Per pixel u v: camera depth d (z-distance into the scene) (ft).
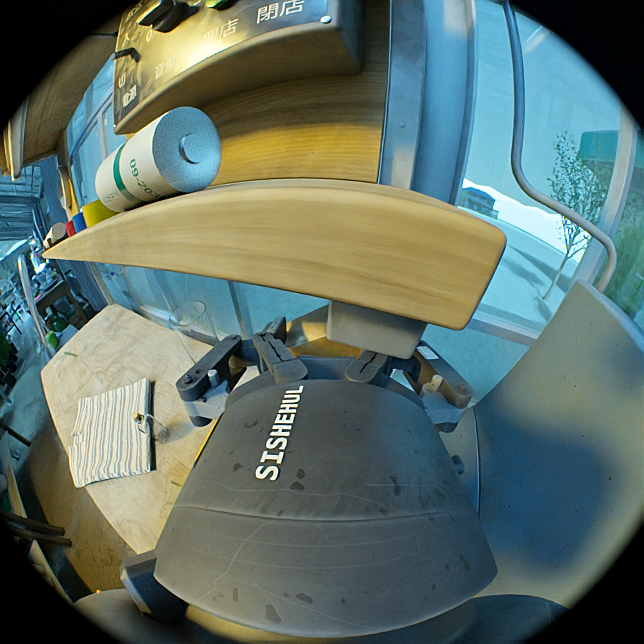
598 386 0.319
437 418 0.247
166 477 0.808
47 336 1.364
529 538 0.289
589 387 0.369
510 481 0.641
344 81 0.284
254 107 0.373
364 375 0.246
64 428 0.722
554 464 0.414
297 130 0.413
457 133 0.693
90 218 0.254
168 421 1.094
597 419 0.276
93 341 1.533
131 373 1.328
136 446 0.869
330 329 0.167
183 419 1.130
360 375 0.246
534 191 0.488
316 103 0.346
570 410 0.447
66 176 0.612
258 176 0.537
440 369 0.296
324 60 0.202
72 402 0.927
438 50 0.324
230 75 0.221
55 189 1.210
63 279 3.617
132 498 0.624
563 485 0.303
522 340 1.525
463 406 0.237
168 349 1.590
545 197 0.463
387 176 0.473
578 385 0.439
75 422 0.814
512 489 0.593
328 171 0.482
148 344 1.610
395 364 0.408
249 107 0.374
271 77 0.268
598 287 0.421
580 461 0.279
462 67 0.356
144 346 1.584
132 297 3.766
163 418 1.101
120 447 0.820
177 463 0.895
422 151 0.856
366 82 0.274
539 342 0.791
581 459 0.278
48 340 1.384
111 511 0.491
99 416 0.924
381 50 0.188
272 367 0.267
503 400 1.013
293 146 0.450
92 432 0.810
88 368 1.250
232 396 0.239
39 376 2.937
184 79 0.179
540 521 0.301
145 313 3.962
